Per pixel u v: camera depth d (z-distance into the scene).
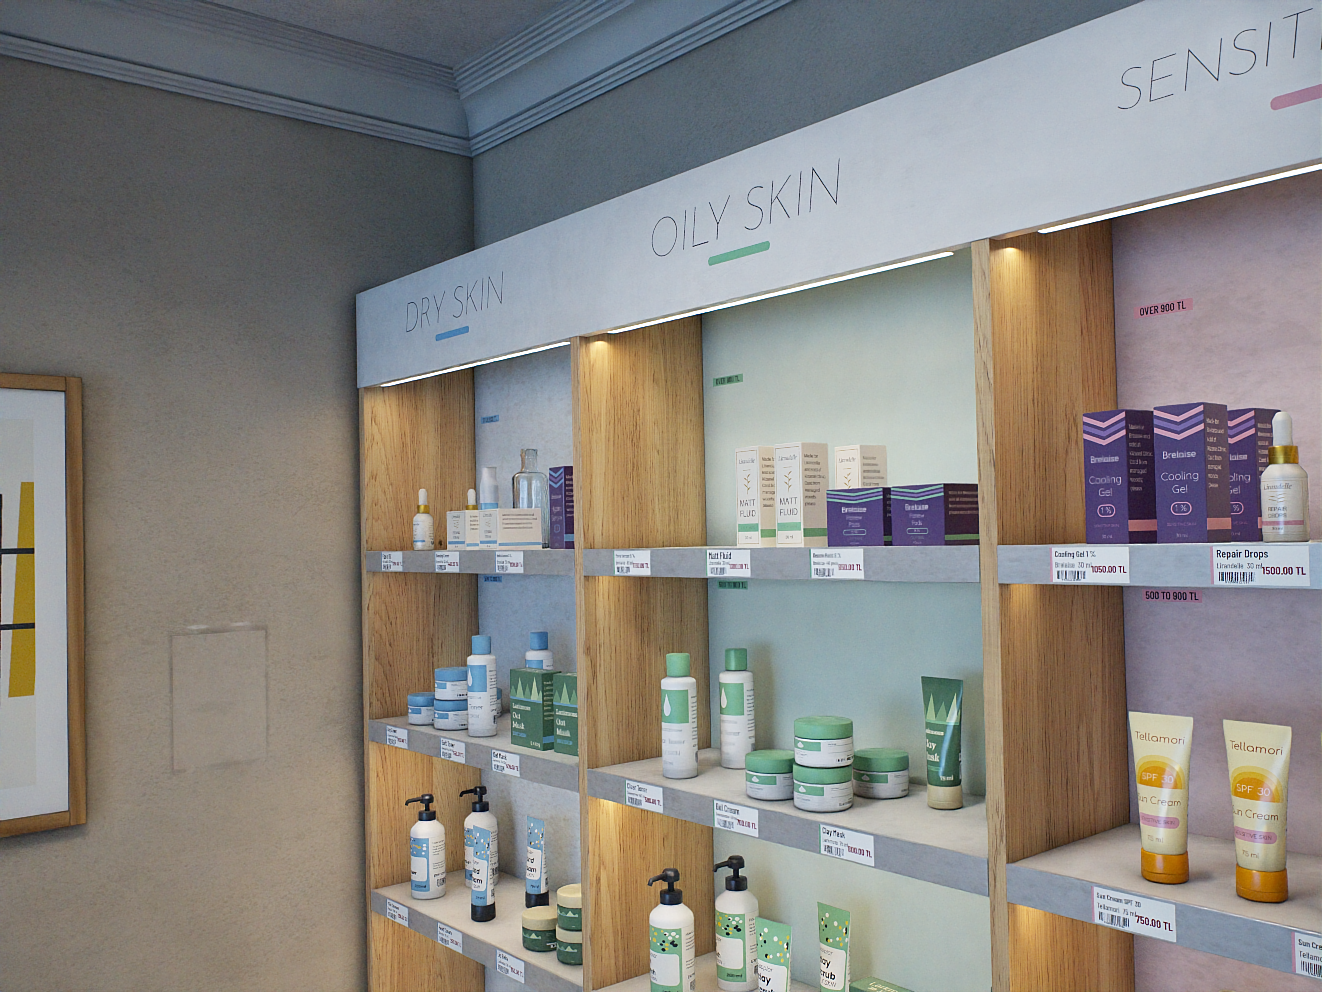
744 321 1.667
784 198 1.298
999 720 1.094
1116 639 1.227
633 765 1.597
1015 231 1.081
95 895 1.795
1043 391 1.154
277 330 2.007
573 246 1.595
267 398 1.992
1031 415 1.139
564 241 1.610
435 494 2.152
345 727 2.063
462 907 1.938
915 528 1.199
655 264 1.465
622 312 1.515
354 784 2.070
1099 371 1.222
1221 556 0.937
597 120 1.970
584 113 1.997
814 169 1.265
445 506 2.165
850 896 1.520
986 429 1.105
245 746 1.949
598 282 1.553
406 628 2.106
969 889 1.118
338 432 2.072
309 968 2.007
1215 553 0.941
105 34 1.818
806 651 1.578
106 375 1.829
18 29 1.746
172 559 1.884
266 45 1.941
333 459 2.065
